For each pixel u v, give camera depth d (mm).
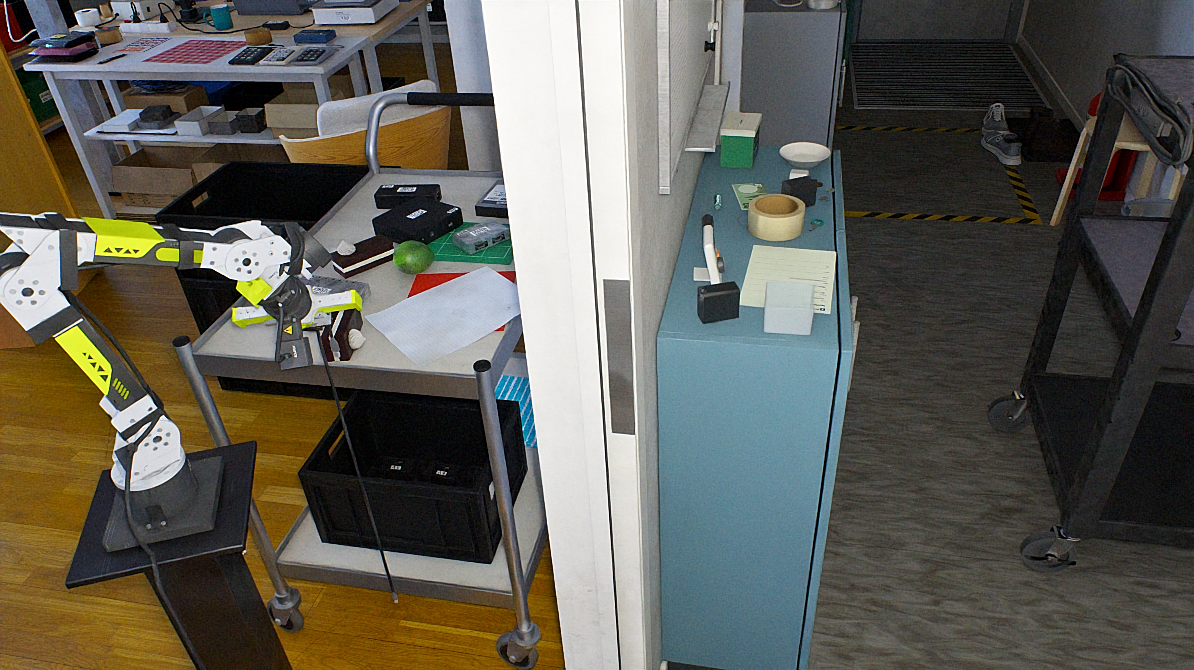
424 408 1990
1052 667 1816
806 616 1642
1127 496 1943
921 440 2420
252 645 1348
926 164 3960
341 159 2739
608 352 1061
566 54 845
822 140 3286
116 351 3037
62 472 2515
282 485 2415
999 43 5409
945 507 2206
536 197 958
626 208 943
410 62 5797
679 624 1733
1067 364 2668
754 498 1489
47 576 2185
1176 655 1822
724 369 1343
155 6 4062
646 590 1365
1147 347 1614
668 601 1698
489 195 1982
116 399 1076
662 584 1672
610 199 940
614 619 1351
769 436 1402
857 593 2000
